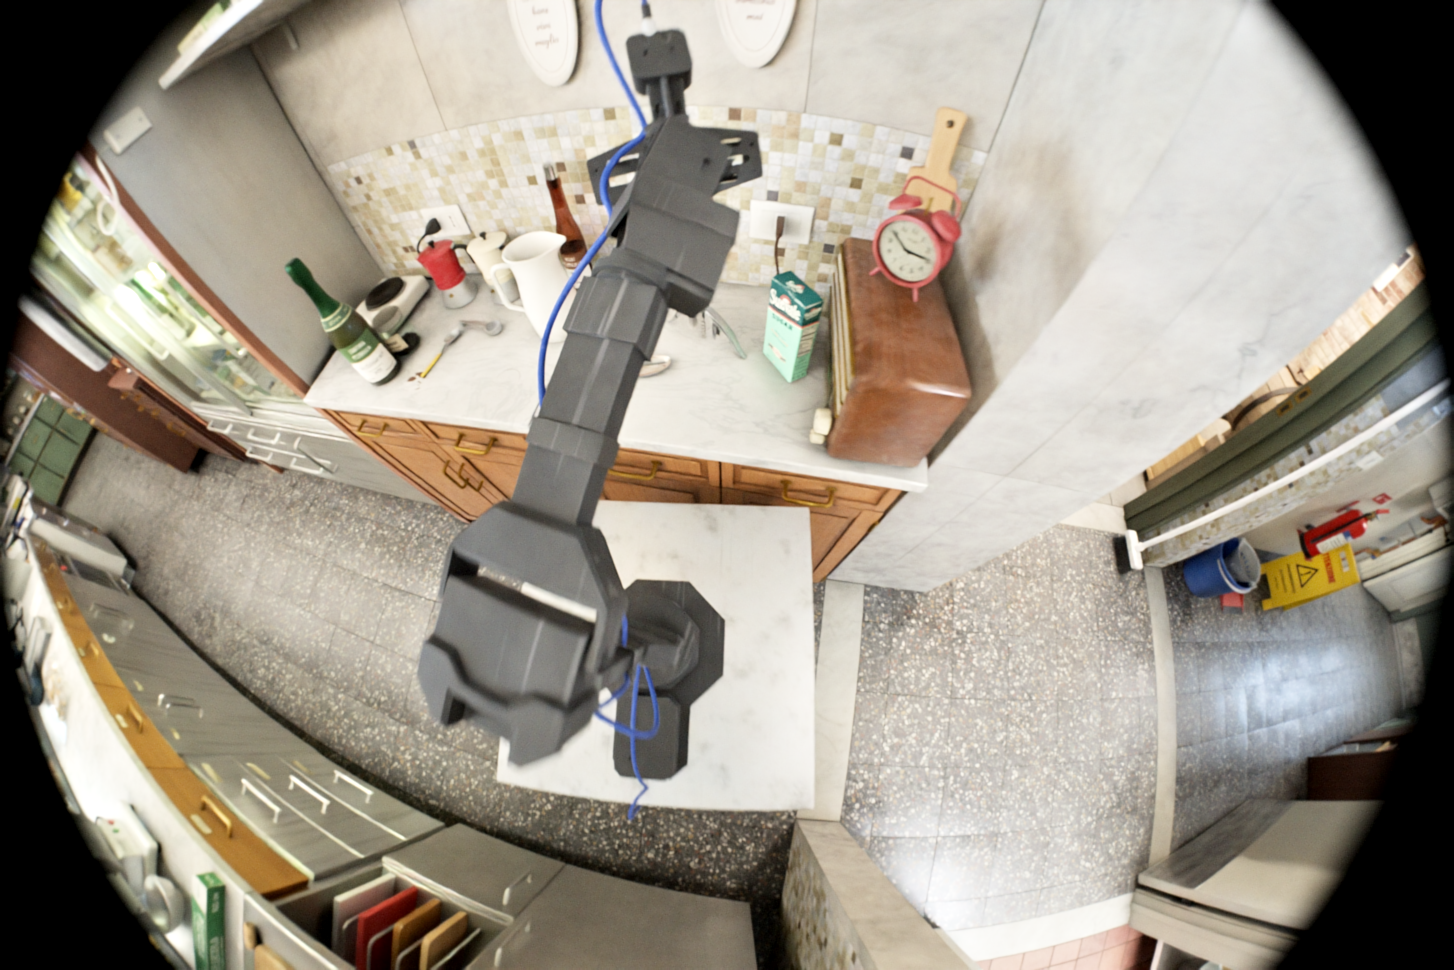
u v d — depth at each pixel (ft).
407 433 2.774
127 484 5.230
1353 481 2.281
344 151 1.862
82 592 2.203
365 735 3.787
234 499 5.157
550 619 0.622
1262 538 4.164
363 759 3.648
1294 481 2.448
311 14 0.933
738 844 3.557
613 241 2.641
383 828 2.568
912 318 1.720
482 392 2.377
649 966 1.885
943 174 1.759
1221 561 3.974
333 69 1.304
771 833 3.611
